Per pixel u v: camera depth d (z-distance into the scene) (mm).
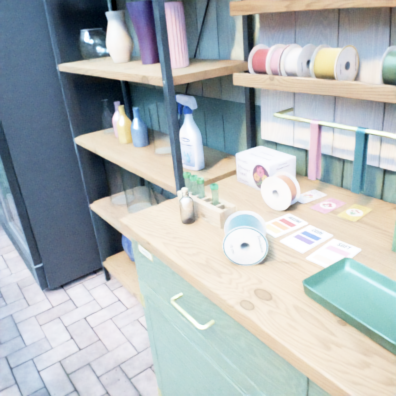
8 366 1843
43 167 2079
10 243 2944
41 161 2064
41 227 2165
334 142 1160
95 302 2230
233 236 850
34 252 2185
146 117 2100
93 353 1886
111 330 2017
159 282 1100
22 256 2527
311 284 785
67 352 1905
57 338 1998
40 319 2140
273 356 745
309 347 657
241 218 889
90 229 2348
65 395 1678
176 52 1301
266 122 1358
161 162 1568
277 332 693
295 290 791
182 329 1070
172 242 999
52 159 2095
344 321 703
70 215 2247
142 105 2096
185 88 1733
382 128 1029
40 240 2182
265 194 1118
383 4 801
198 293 921
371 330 644
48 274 2269
